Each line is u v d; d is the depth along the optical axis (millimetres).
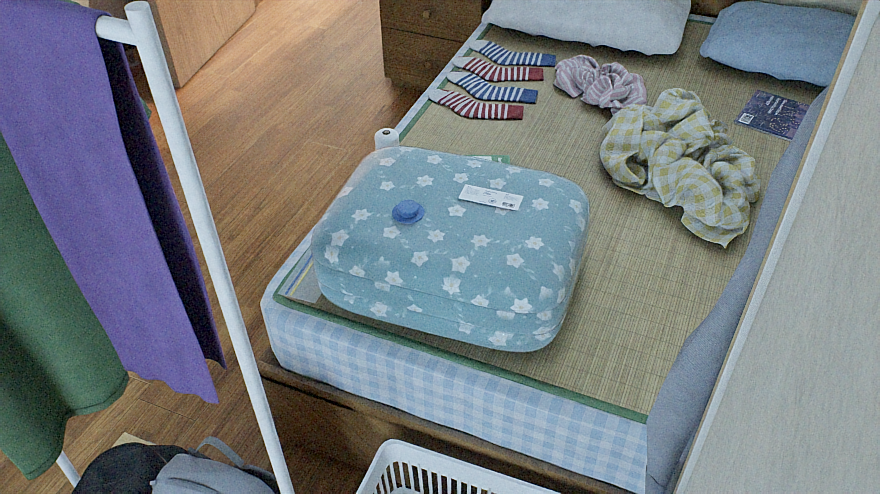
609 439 1475
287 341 1710
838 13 2444
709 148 2048
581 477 1578
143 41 705
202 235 874
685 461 675
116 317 1071
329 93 3285
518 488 1579
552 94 2323
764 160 2072
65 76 771
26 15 738
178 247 971
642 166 2035
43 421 1191
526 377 1546
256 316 2351
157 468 1645
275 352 1797
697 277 1749
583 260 1793
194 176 820
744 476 370
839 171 345
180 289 1029
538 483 1637
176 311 991
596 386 1529
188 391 1142
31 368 1163
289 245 2585
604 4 2475
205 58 3460
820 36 2328
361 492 1559
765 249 573
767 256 483
